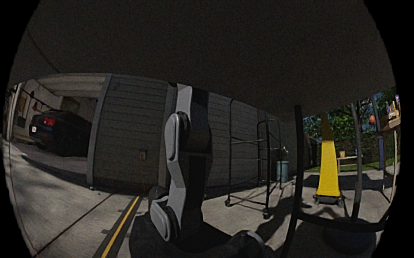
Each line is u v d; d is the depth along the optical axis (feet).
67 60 0.308
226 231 2.218
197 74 0.656
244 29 0.341
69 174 3.117
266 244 1.547
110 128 4.112
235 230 2.229
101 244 1.031
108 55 0.422
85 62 0.400
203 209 3.467
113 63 0.489
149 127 4.863
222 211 3.324
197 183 1.350
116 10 0.221
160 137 5.002
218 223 2.597
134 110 4.671
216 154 6.792
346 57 0.192
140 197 3.665
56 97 7.219
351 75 0.246
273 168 7.812
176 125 1.122
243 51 0.452
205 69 0.609
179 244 1.185
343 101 0.500
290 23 0.246
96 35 0.281
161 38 0.400
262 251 1.023
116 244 1.208
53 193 1.233
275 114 1.123
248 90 0.771
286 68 0.479
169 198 1.272
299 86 0.584
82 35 0.238
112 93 4.294
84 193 2.375
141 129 4.684
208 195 4.964
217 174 6.616
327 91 0.505
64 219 0.892
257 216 2.775
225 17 0.306
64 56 0.269
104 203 2.414
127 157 4.278
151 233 1.302
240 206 3.648
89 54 0.362
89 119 17.595
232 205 3.787
